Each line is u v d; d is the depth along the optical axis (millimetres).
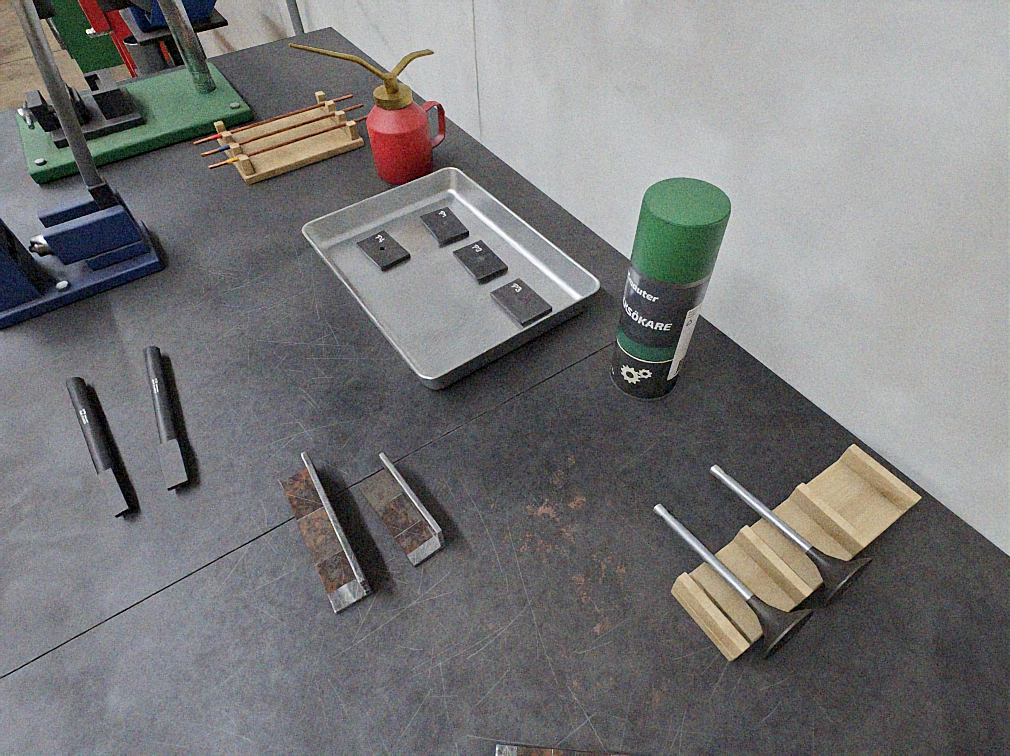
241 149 847
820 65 404
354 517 481
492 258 674
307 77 1023
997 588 428
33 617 437
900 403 469
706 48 474
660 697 390
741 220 522
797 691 390
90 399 559
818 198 450
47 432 546
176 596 444
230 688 402
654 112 552
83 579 454
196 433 540
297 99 970
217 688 402
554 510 479
